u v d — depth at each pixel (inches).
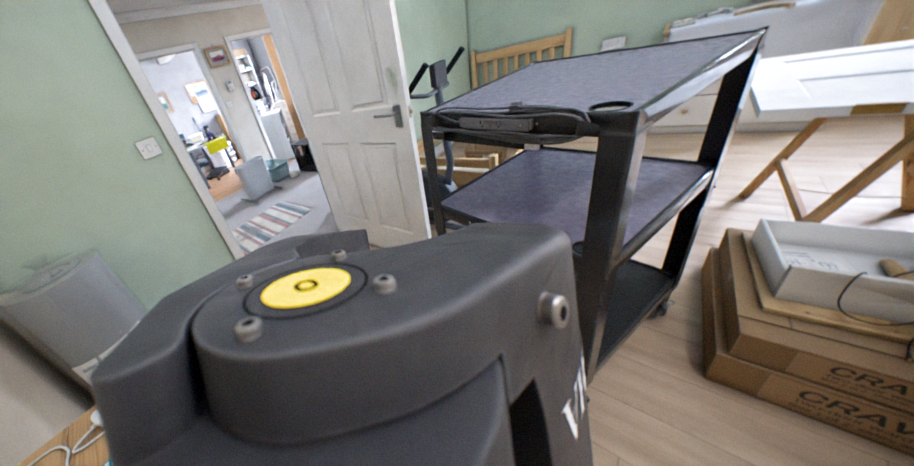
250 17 157.77
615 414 36.69
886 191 52.26
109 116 48.96
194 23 139.87
